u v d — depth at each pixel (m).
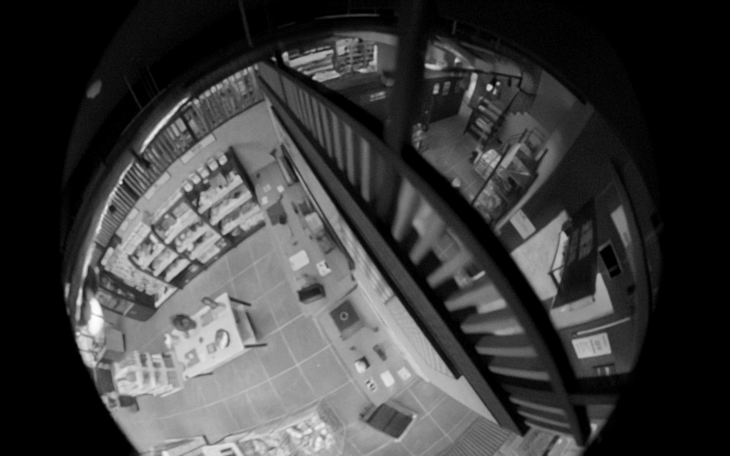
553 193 1.046
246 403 1.748
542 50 0.277
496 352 0.337
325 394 1.992
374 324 1.822
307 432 1.310
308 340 2.388
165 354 1.577
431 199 0.353
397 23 0.182
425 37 0.185
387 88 3.184
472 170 3.939
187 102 0.825
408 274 0.563
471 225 0.301
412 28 0.172
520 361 0.283
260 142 2.465
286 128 1.288
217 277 2.771
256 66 3.801
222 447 0.806
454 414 1.710
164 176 1.524
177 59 0.842
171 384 1.274
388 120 0.350
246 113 1.978
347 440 1.605
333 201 0.934
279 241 2.174
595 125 0.405
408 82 0.248
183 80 0.676
